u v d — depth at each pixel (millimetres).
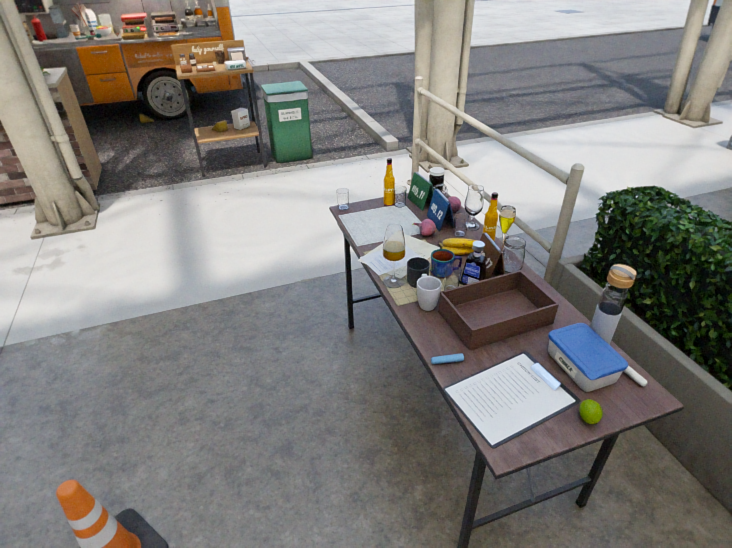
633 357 2066
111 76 5089
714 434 1769
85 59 4929
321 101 6139
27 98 3087
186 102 3905
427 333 1575
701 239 1775
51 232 3476
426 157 4429
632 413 1306
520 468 1187
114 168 4487
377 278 1826
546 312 1554
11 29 2906
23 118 3104
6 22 3174
